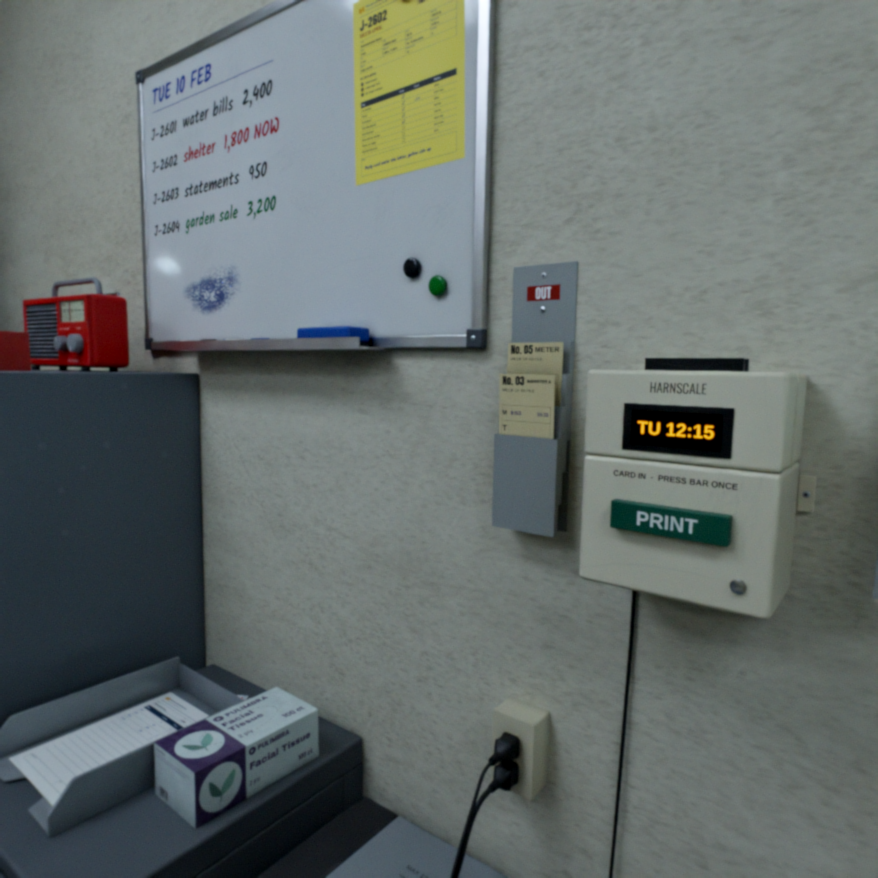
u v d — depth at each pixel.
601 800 0.865
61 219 1.682
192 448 1.357
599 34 0.783
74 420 1.161
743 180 0.700
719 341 0.728
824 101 0.649
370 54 0.989
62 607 1.172
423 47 0.928
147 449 1.277
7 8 1.776
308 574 1.194
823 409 0.672
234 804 0.949
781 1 0.665
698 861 0.791
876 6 0.618
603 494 0.700
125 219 1.487
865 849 0.681
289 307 1.150
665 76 0.740
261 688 1.299
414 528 1.027
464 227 0.911
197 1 1.258
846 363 0.656
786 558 0.663
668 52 0.736
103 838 0.880
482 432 0.933
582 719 0.872
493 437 0.923
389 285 1.004
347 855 0.937
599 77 0.787
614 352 0.804
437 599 1.010
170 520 1.330
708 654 0.763
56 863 0.835
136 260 1.473
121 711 1.190
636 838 0.838
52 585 1.155
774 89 0.675
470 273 0.911
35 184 1.758
